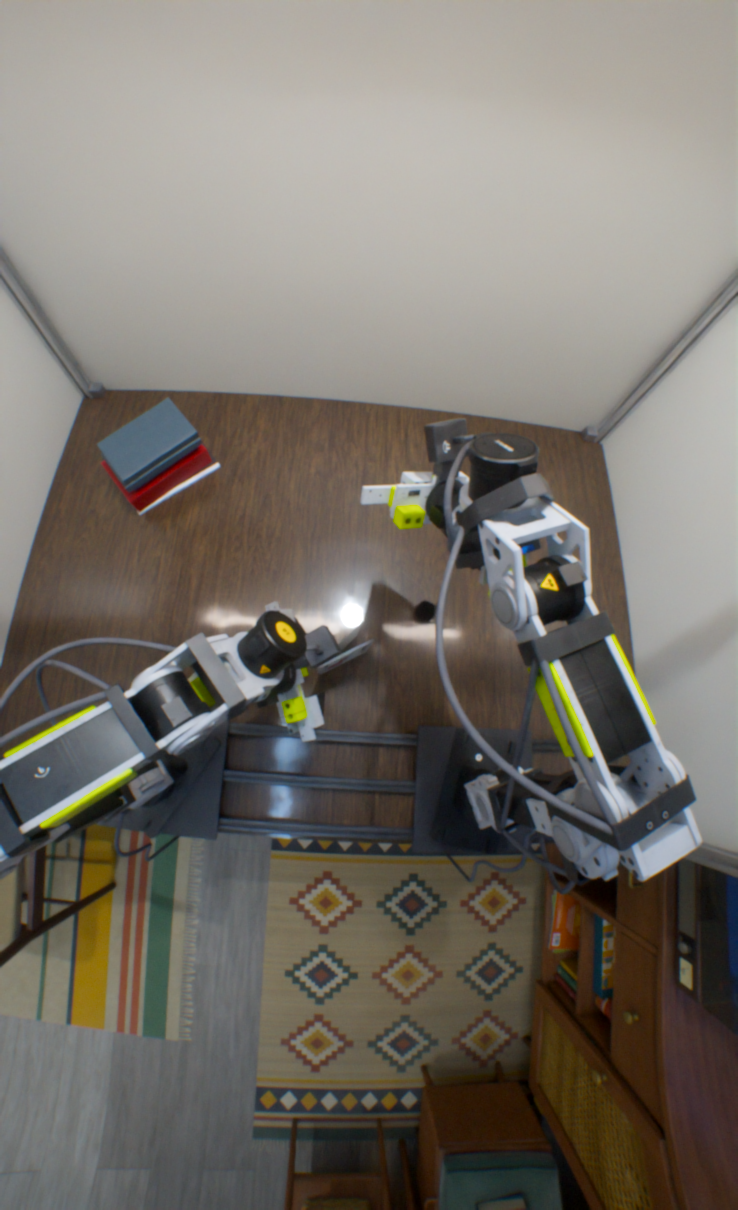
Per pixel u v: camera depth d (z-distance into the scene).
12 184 0.477
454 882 1.384
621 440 0.882
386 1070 1.187
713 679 0.605
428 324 0.722
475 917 1.353
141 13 0.343
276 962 1.278
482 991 1.279
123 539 0.817
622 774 0.346
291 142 0.443
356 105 0.402
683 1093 0.636
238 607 0.794
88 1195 1.040
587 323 0.672
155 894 1.314
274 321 0.735
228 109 0.408
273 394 0.932
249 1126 1.113
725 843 0.532
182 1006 1.216
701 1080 0.643
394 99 0.394
